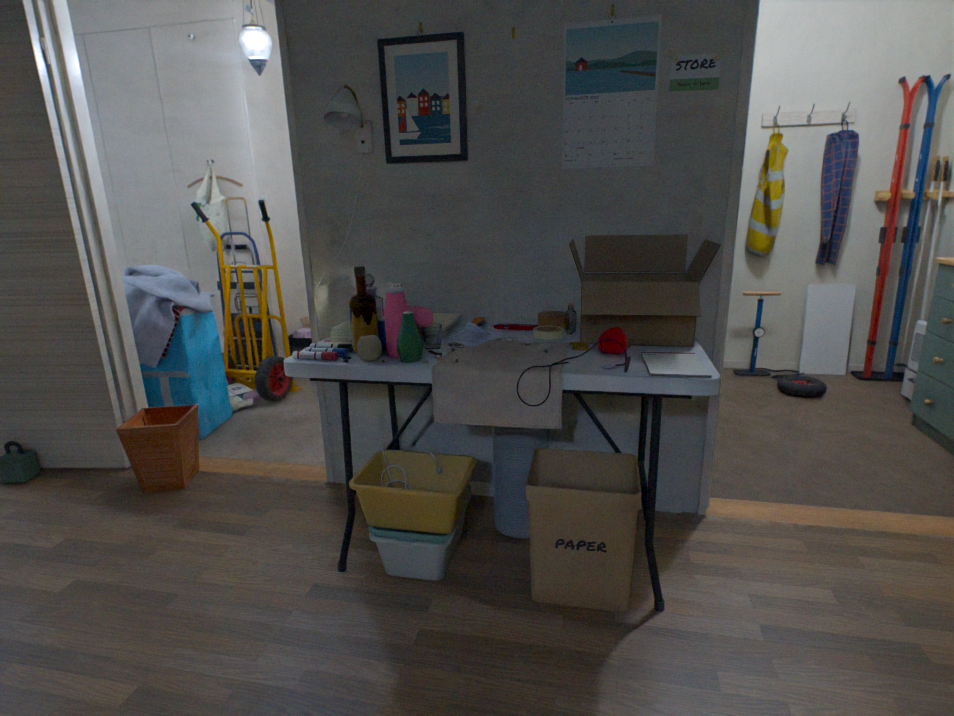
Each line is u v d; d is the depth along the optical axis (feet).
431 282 6.942
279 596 5.726
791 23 10.862
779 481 7.763
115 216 12.981
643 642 5.020
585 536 5.205
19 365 8.177
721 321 6.306
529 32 5.944
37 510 7.486
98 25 11.863
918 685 4.516
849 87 10.949
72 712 4.461
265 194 12.177
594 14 5.771
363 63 6.390
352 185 6.813
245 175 12.022
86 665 4.918
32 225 7.585
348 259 7.090
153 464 7.771
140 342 8.974
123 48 11.812
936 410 8.703
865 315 12.007
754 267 12.208
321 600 5.653
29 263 7.737
